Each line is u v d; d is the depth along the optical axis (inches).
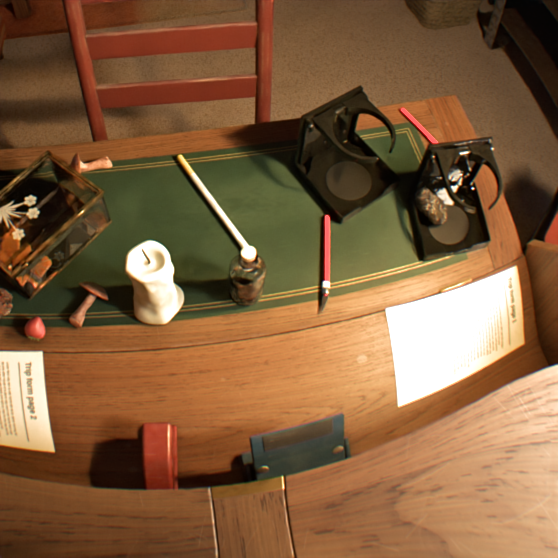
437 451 7.95
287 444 14.95
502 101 68.82
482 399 8.70
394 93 72.25
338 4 88.03
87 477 15.72
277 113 71.40
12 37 87.46
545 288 17.90
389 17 84.69
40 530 7.40
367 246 24.16
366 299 22.06
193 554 7.00
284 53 80.02
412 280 22.37
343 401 18.24
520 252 21.86
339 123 27.65
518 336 17.55
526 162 60.10
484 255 22.45
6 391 19.43
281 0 89.77
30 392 19.51
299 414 18.13
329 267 23.60
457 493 7.31
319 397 18.65
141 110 73.60
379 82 74.07
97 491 8.44
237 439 17.50
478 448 7.80
